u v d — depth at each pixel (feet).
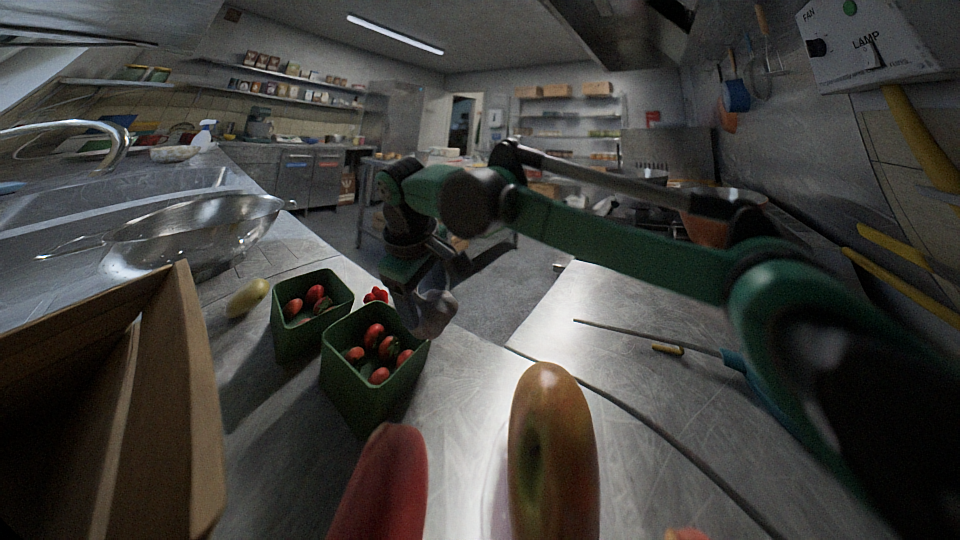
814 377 0.208
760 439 0.685
